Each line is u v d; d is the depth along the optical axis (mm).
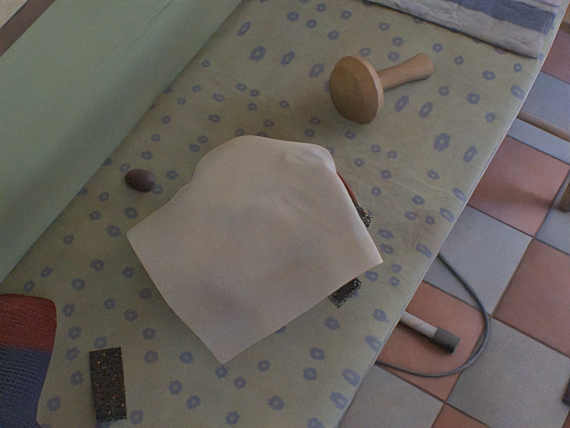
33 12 831
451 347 1804
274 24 1080
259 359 877
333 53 1059
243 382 866
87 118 1002
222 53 1059
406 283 924
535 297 1886
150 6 1011
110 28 959
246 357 878
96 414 836
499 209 1986
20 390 840
